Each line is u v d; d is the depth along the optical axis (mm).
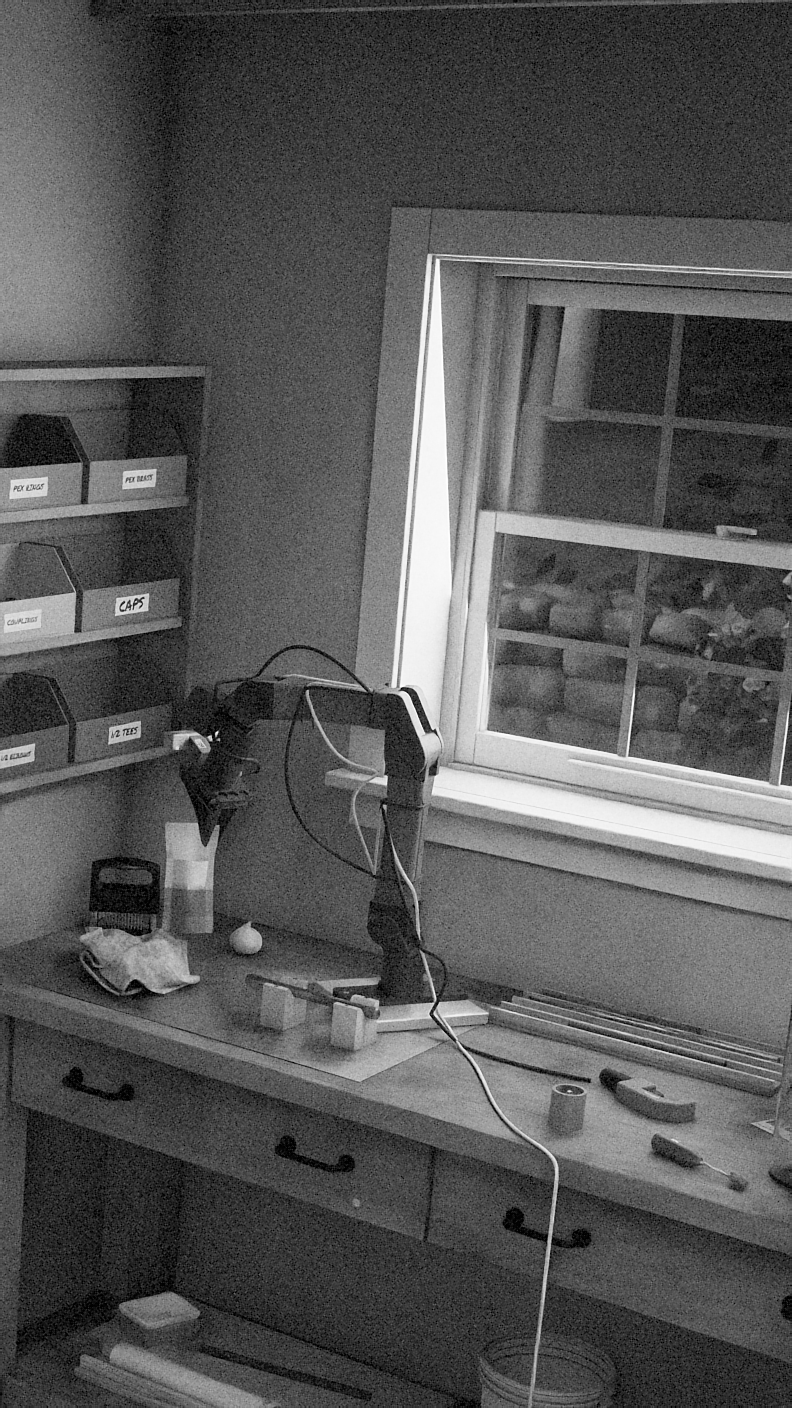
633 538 3512
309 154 3596
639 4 3027
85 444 3711
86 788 3930
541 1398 3337
